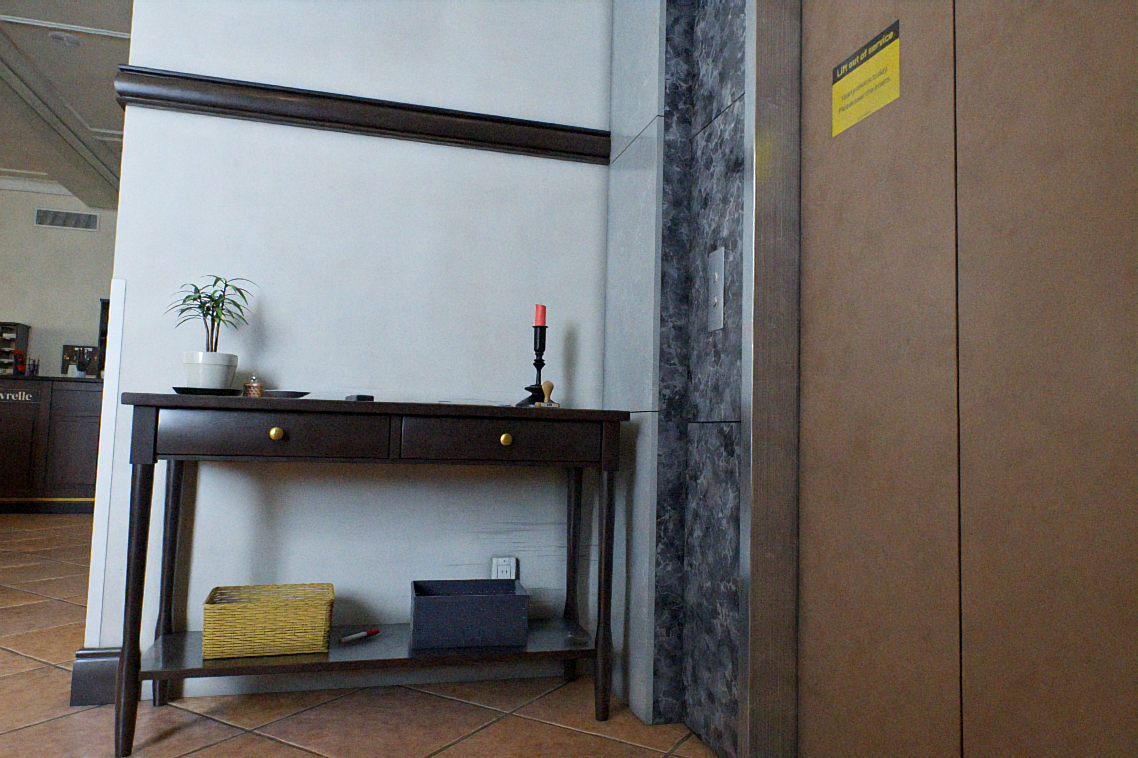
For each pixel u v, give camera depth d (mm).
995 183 1192
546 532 2353
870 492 1447
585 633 2135
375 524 2220
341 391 2220
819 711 1570
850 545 1498
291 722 1908
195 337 2126
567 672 2281
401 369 2269
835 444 1561
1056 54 1096
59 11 4653
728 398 1809
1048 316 1088
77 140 6741
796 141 1743
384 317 2266
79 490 5981
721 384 1848
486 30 2408
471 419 1931
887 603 1387
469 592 2186
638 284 2154
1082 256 1041
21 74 5522
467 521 2291
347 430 1849
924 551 1303
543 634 2112
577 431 2002
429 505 2265
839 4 1621
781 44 1749
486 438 1937
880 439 1427
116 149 6996
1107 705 977
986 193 1209
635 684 2029
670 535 2003
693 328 2021
